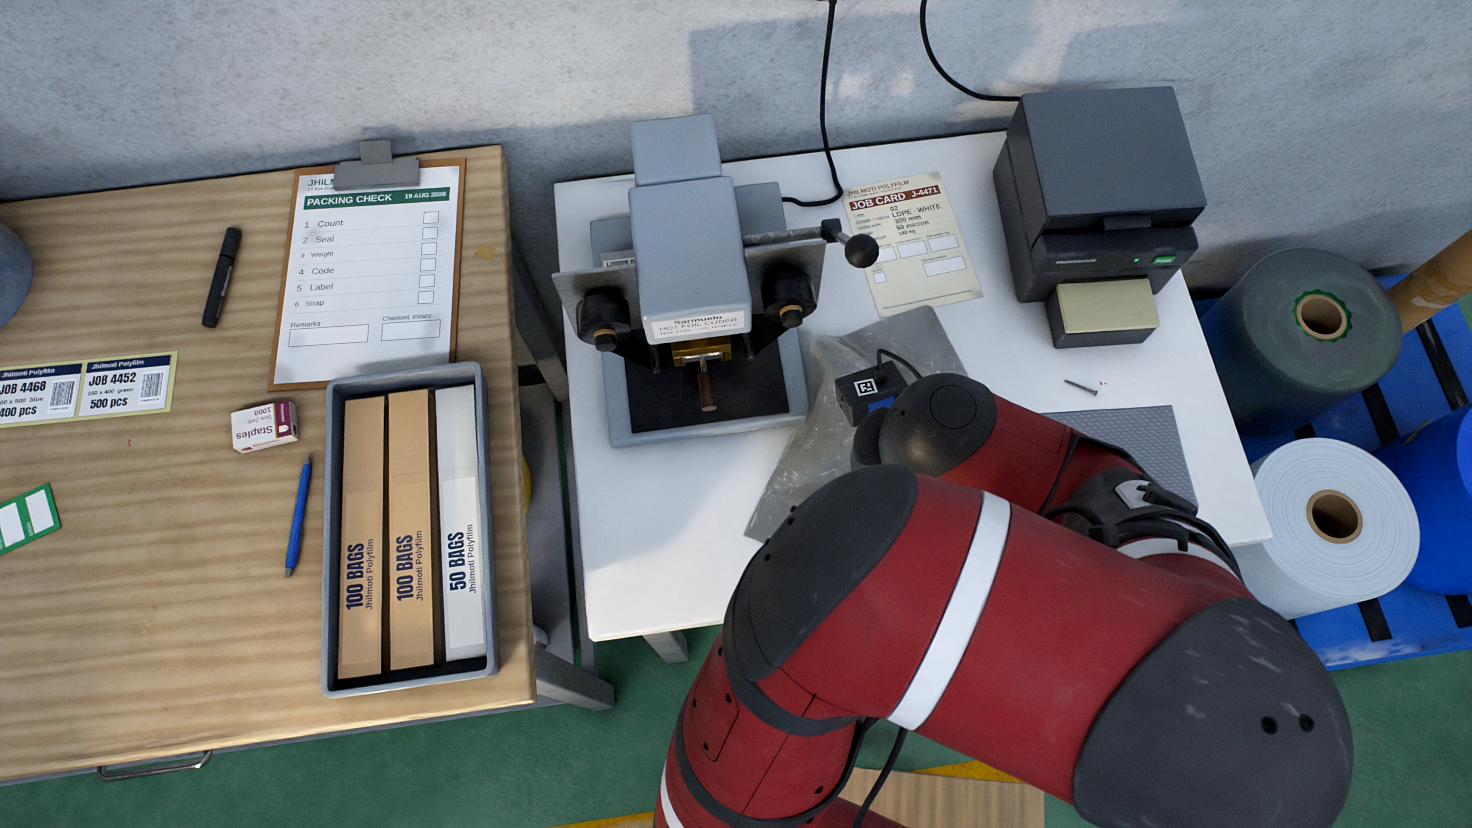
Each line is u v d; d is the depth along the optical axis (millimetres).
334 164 1256
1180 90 1381
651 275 995
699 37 1138
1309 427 1899
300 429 1075
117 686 969
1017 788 999
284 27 1028
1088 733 329
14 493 1043
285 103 1136
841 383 952
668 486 1159
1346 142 1587
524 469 1743
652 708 1824
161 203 1184
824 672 364
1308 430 1896
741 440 1182
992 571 342
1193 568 436
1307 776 318
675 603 1107
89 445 1065
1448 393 1929
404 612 971
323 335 1114
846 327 1241
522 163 1315
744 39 1153
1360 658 1736
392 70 1112
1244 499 1161
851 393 941
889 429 767
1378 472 1552
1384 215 1871
